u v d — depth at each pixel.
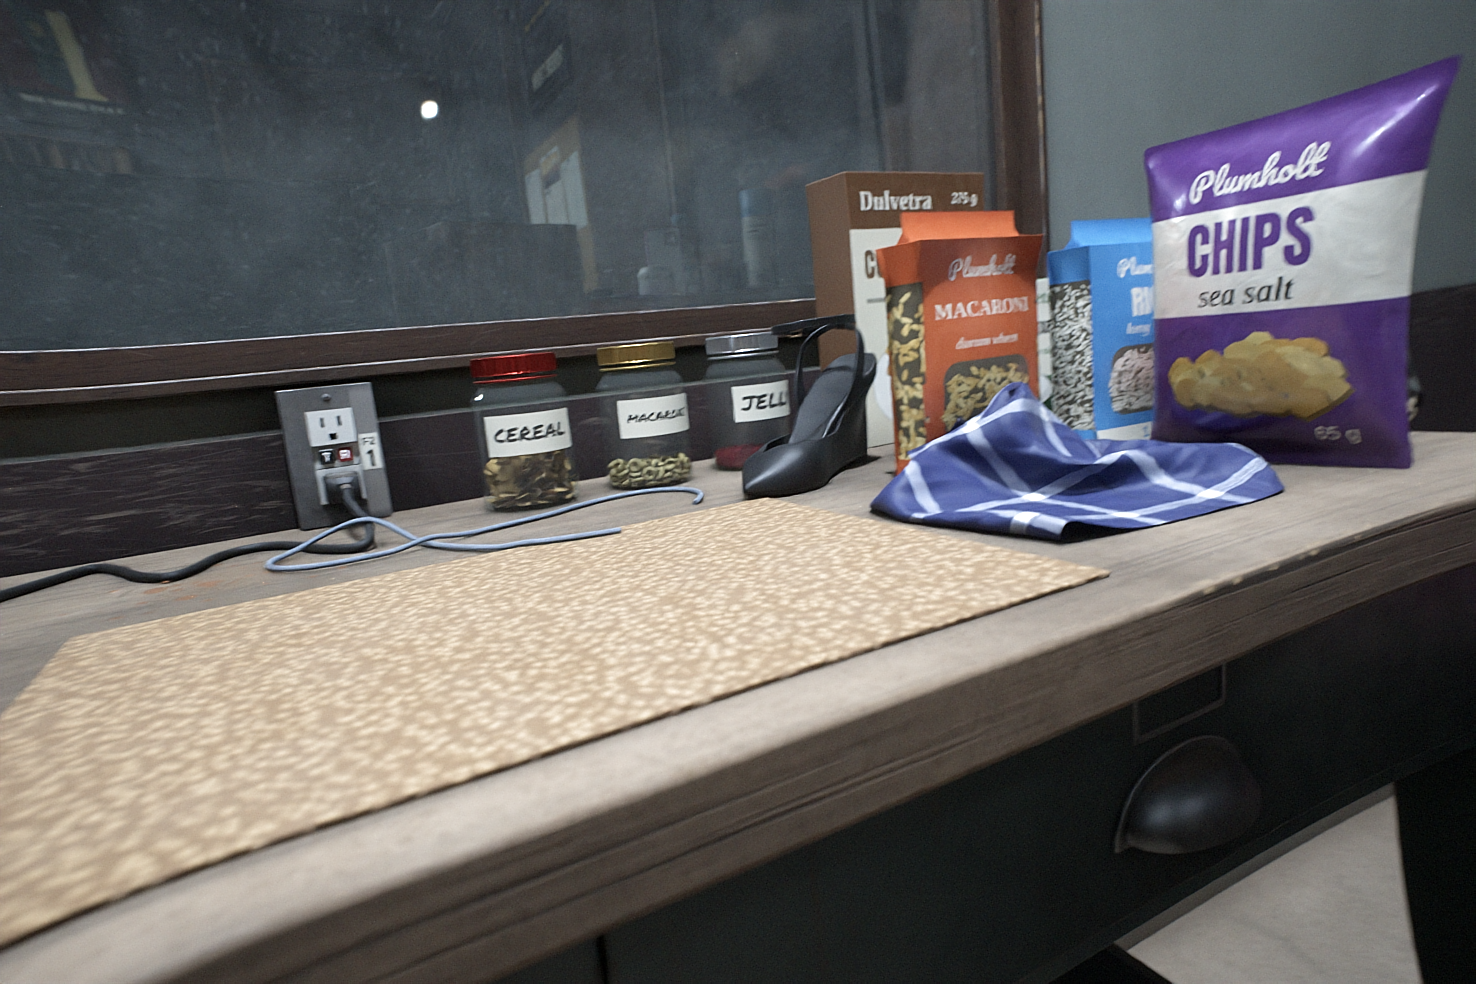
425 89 3.980
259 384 0.717
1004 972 0.385
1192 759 0.427
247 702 0.330
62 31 3.431
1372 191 0.522
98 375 0.695
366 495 0.733
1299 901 1.475
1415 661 0.541
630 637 0.359
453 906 0.220
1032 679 0.317
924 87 1.287
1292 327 0.558
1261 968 1.342
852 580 0.409
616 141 2.425
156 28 3.548
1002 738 0.313
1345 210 0.529
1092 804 0.404
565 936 0.236
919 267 0.619
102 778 0.278
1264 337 0.572
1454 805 0.618
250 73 3.649
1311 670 0.488
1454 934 0.641
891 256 0.640
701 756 0.256
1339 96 0.542
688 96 2.140
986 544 0.463
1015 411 0.556
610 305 1.500
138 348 0.705
